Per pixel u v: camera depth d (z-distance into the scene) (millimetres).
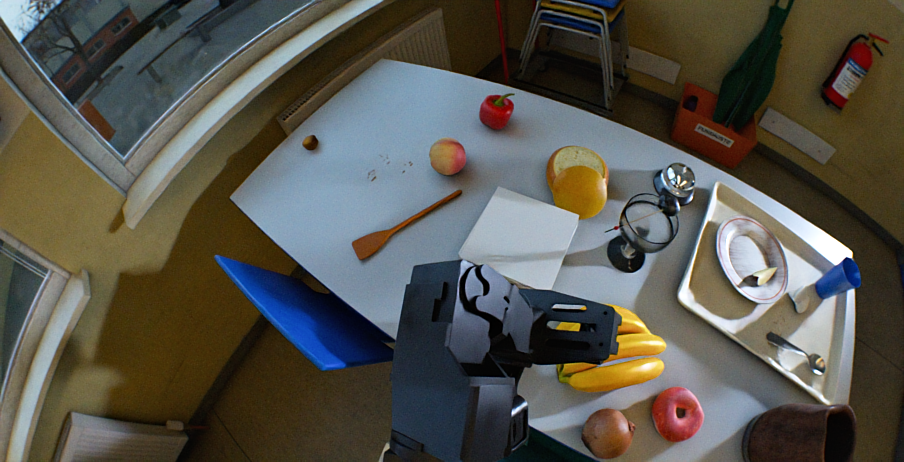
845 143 980
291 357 1227
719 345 421
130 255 646
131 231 632
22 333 325
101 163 513
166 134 676
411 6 1217
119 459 577
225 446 1012
